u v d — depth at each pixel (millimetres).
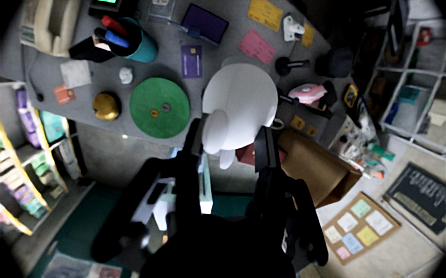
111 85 228
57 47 115
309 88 276
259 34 255
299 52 296
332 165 224
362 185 1097
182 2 185
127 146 1160
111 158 1167
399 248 457
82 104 219
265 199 60
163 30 207
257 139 99
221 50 260
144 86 245
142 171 52
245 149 310
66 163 814
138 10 168
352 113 486
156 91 265
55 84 166
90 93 216
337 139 440
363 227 892
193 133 77
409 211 511
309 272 1109
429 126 440
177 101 289
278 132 420
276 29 254
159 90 265
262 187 80
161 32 208
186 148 70
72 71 174
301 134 456
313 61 318
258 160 88
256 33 253
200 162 78
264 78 92
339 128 417
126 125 285
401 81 629
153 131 303
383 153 842
